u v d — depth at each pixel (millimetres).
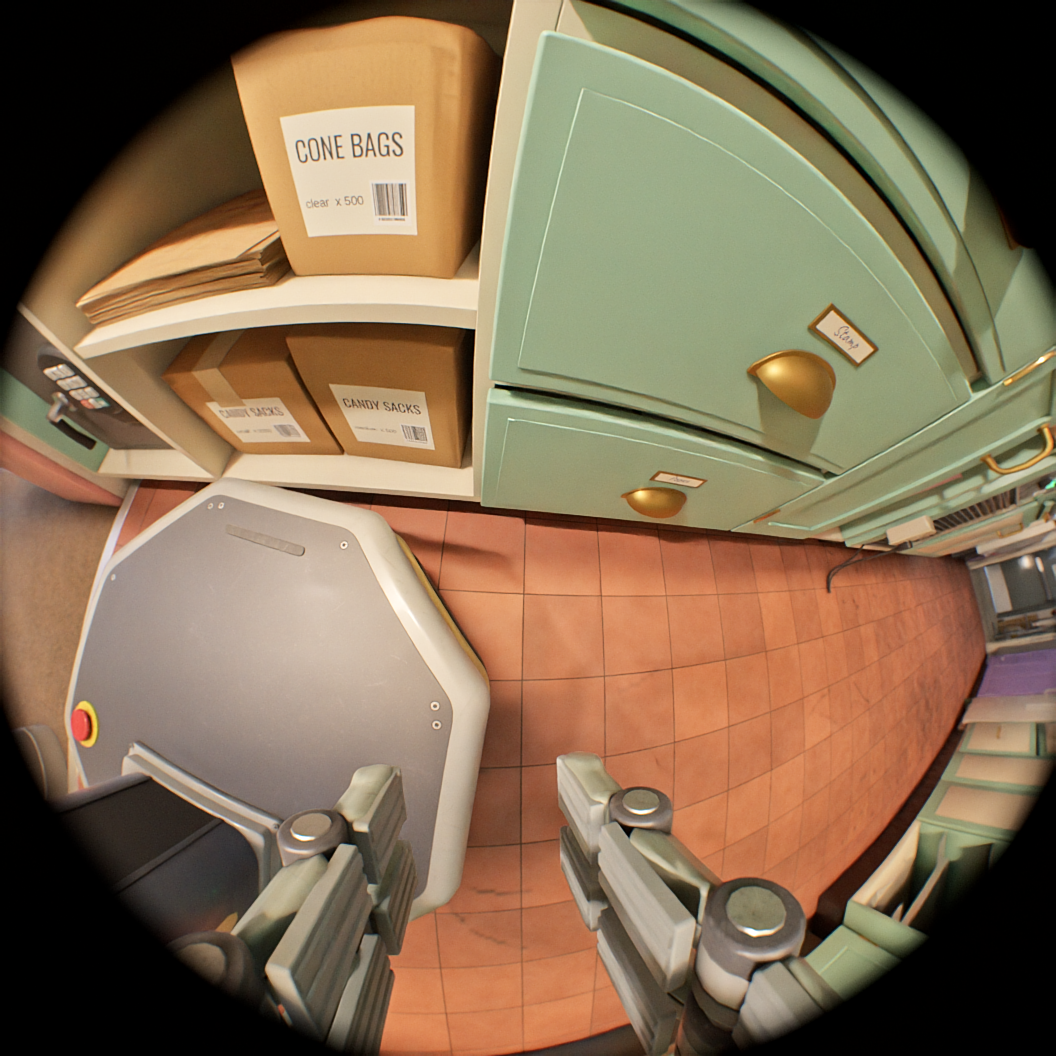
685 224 91
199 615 163
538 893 296
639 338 158
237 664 162
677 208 85
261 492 219
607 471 313
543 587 510
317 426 323
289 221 107
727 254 100
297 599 195
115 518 318
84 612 231
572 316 146
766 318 129
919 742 571
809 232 76
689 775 426
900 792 469
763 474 301
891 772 496
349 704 178
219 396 234
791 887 324
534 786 379
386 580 221
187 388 207
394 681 193
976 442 169
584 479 331
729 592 597
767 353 152
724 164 62
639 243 103
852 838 388
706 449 267
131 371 146
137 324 100
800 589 660
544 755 402
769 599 618
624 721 448
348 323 217
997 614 1943
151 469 292
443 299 160
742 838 380
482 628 461
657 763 427
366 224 124
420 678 199
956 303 69
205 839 75
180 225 125
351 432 342
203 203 135
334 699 176
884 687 619
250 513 207
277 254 131
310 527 219
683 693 488
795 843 379
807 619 628
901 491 310
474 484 383
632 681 479
